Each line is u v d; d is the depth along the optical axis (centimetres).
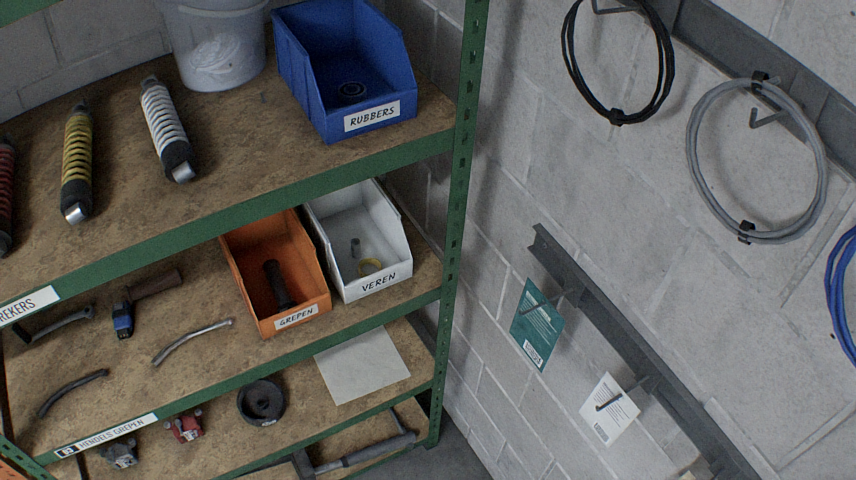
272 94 93.1
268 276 114.0
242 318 110.4
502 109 100.0
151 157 81.6
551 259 103.1
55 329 103.7
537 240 105.0
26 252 67.6
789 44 48.0
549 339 96.6
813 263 54.6
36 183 77.0
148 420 96.2
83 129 79.8
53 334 102.8
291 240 124.0
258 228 119.9
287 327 109.0
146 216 73.5
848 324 51.7
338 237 125.3
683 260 74.0
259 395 140.8
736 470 72.5
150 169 79.8
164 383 99.0
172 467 125.1
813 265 54.5
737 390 71.5
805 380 59.6
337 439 175.3
